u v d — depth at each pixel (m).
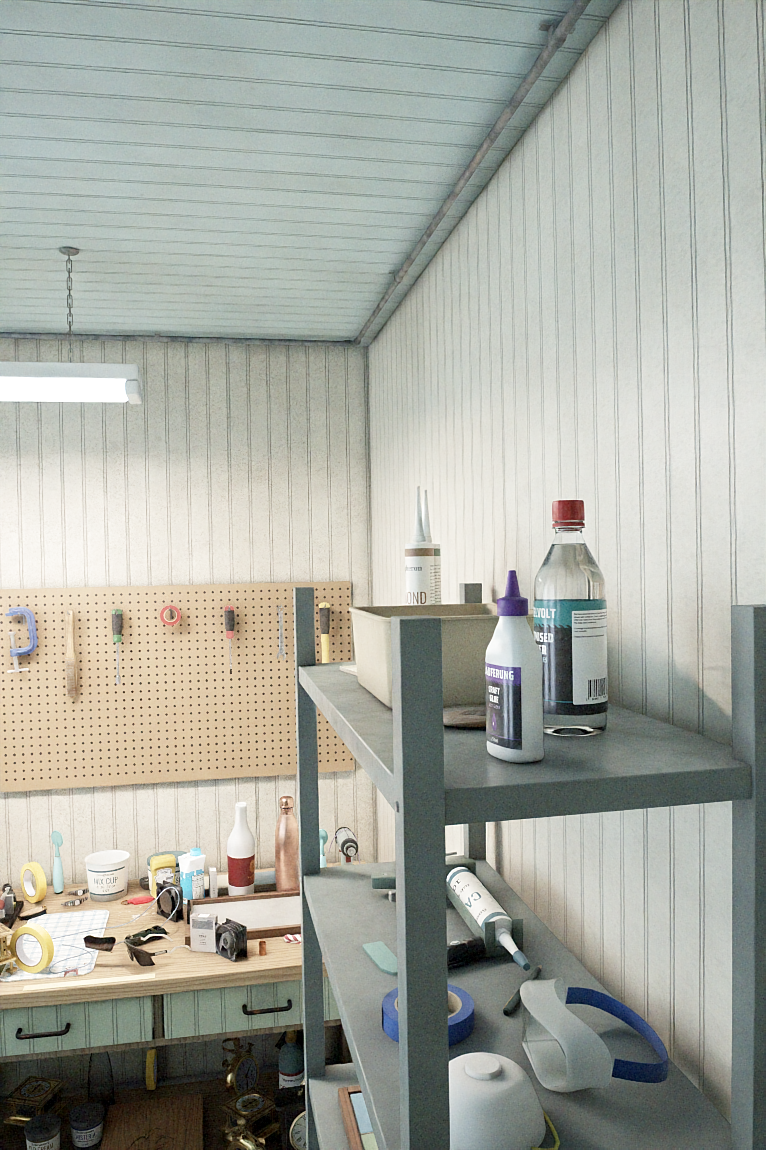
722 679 0.903
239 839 2.496
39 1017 2.017
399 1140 0.834
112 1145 2.358
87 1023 2.039
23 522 2.652
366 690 1.247
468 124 1.393
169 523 2.739
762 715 0.754
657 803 0.739
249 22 1.111
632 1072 0.885
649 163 1.023
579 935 1.277
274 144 1.448
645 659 1.066
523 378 1.457
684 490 0.969
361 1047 1.000
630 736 0.893
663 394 1.008
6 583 2.645
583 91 1.195
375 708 1.095
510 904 1.412
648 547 1.052
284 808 2.548
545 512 1.376
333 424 2.838
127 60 1.189
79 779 2.674
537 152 1.369
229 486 2.774
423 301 2.117
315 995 1.573
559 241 1.293
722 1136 0.826
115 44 1.151
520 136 1.436
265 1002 2.122
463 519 1.824
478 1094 0.819
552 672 0.902
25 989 1.993
